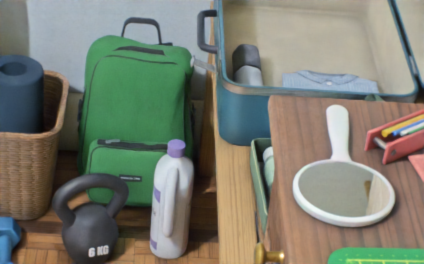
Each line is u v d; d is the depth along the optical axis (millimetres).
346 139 1339
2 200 2506
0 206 2519
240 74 2169
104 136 2540
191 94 2730
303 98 1426
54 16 2600
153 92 2486
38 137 2385
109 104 2505
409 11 2264
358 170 1289
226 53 2326
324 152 1331
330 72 2299
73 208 2606
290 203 1243
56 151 2463
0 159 2425
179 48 2483
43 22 2608
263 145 2007
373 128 1383
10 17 2599
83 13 2597
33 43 2639
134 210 2620
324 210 1221
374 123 1393
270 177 1922
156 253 2484
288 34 2416
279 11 2499
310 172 1277
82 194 2652
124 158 2501
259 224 1883
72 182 2353
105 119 2519
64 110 2475
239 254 1812
